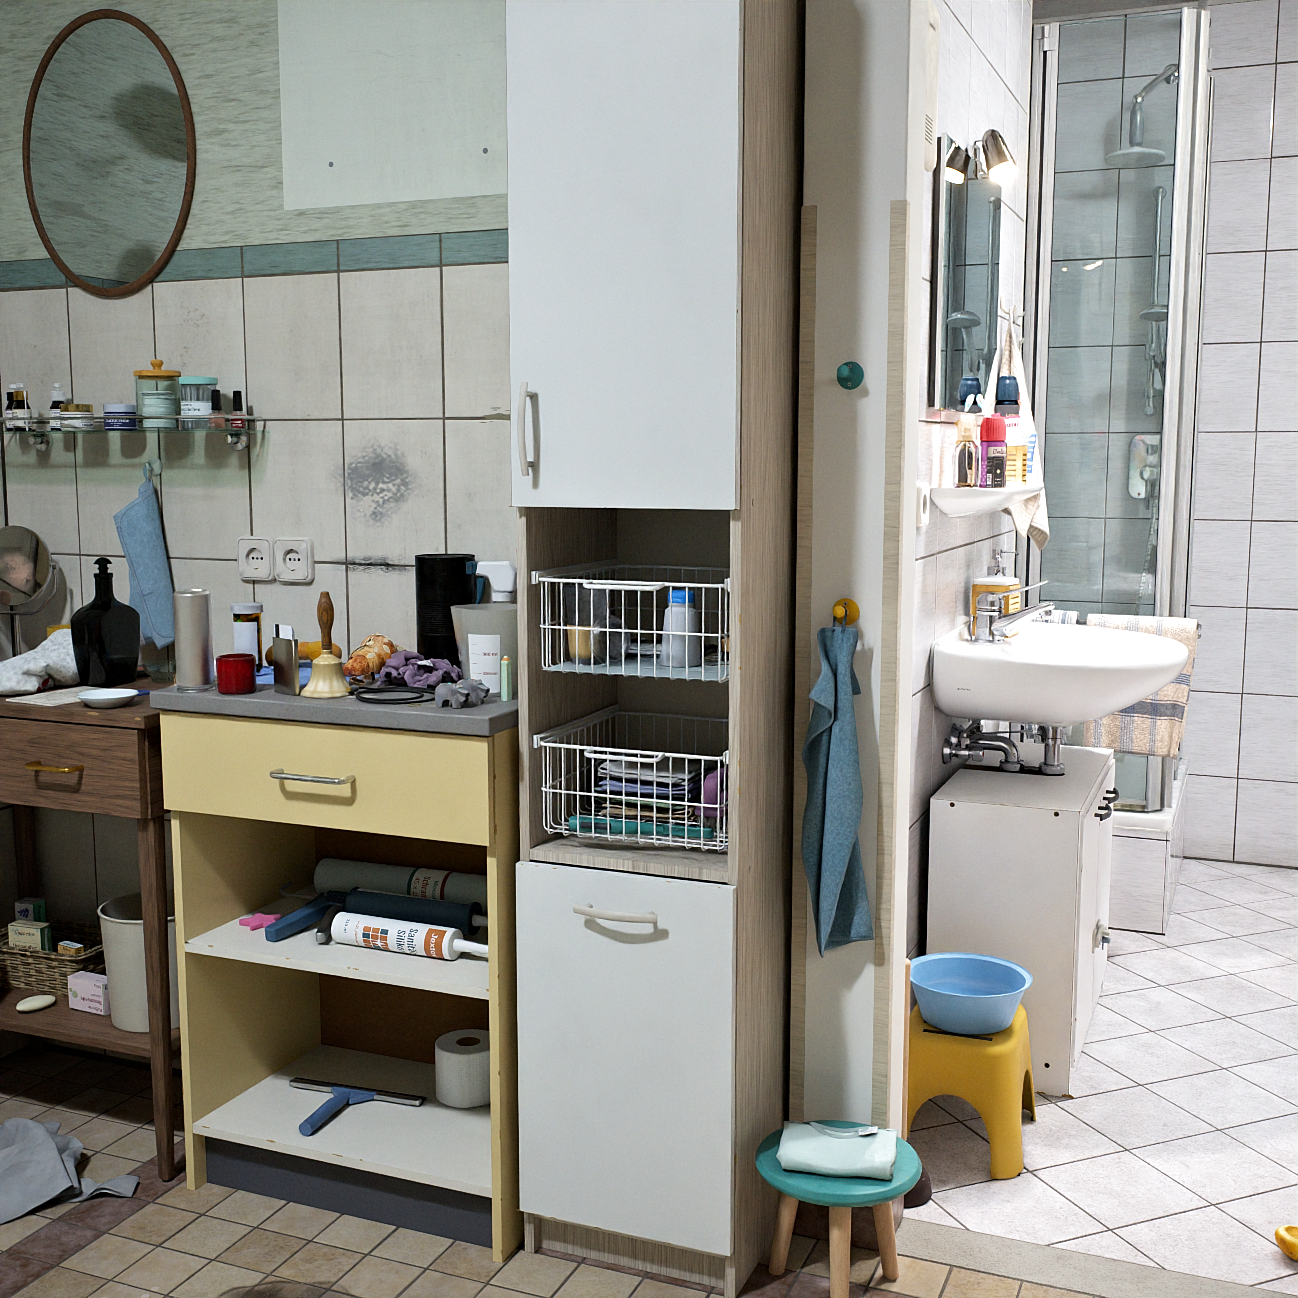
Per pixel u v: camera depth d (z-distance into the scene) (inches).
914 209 83.47
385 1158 91.64
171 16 103.88
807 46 82.58
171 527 109.29
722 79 75.43
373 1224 92.70
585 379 80.34
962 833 111.47
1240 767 172.65
